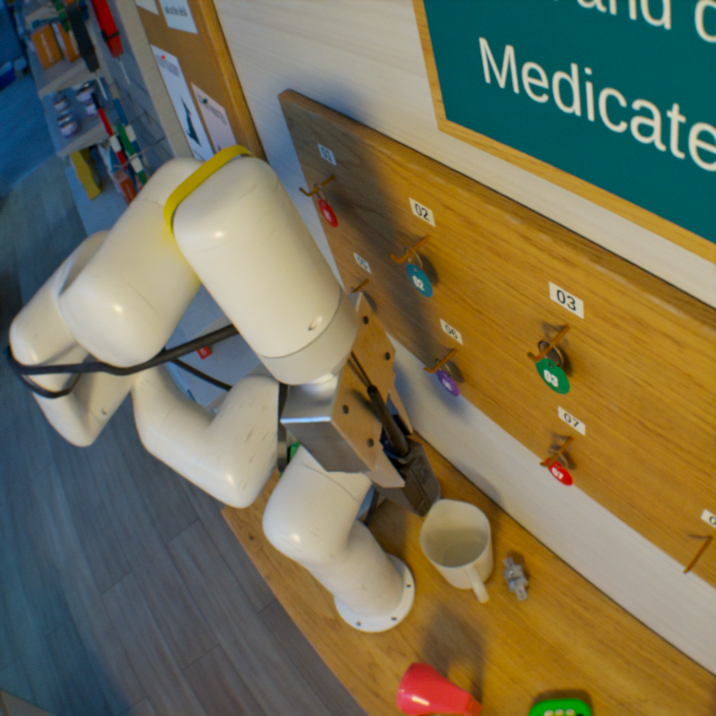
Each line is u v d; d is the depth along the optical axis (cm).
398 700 58.2
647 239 34.3
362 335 45.3
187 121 107.8
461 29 34.4
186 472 61.2
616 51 26.7
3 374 262.0
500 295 47.9
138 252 33.8
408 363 83.0
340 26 48.4
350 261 72.7
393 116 49.7
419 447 50.9
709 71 23.2
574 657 68.3
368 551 67.4
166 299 34.7
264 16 59.5
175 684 142.6
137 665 146.9
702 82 23.8
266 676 145.5
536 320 45.5
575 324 41.6
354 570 65.3
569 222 39.3
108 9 106.1
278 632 156.8
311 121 59.2
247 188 32.6
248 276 33.5
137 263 33.5
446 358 60.6
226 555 178.6
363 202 59.6
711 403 34.1
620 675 64.9
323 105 59.5
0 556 177.5
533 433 57.7
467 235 46.8
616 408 43.2
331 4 47.6
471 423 76.3
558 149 33.7
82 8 134.4
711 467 37.3
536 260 41.2
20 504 198.1
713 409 34.2
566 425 51.1
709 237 28.1
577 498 63.1
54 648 148.5
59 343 48.3
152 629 157.6
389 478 48.3
